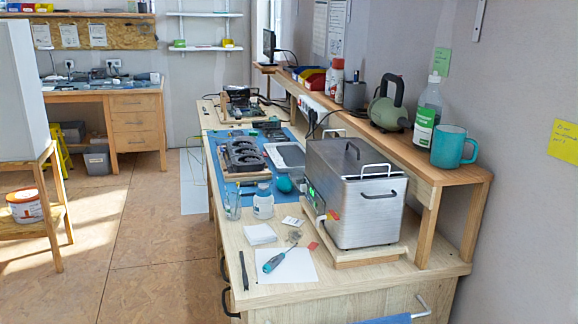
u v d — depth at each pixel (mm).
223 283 2343
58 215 2412
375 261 1056
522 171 899
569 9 759
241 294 936
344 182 946
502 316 986
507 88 925
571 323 799
